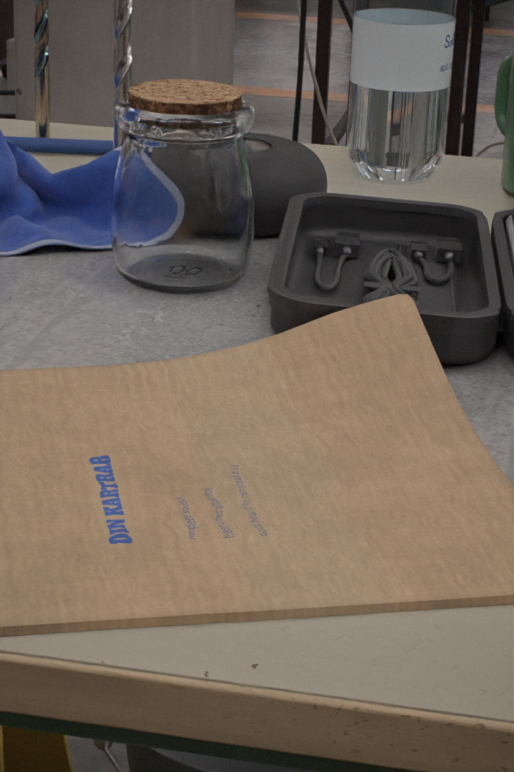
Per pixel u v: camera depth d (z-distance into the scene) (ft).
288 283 2.657
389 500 1.973
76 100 9.670
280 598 1.745
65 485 1.982
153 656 1.649
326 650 1.673
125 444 2.092
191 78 9.490
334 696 1.595
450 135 12.159
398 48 3.304
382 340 2.310
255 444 2.106
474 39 13.844
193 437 2.120
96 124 9.700
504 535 1.902
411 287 2.611
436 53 3.327
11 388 2.254
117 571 1.788
